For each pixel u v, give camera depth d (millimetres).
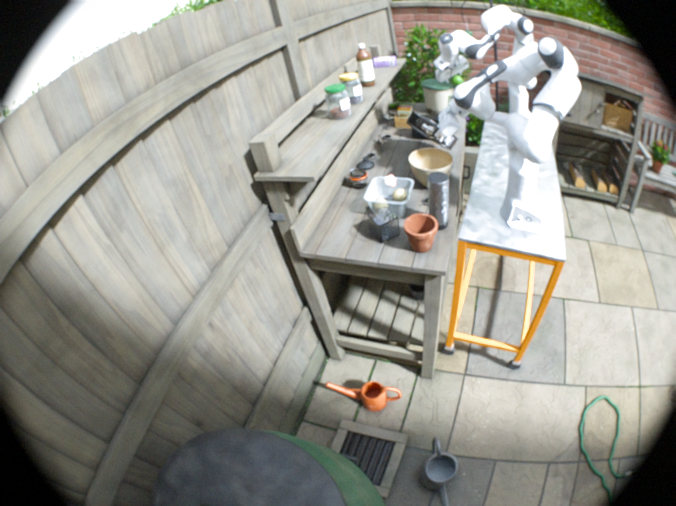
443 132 1216
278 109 1161
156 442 754
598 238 2032
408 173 1462
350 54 1697
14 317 390
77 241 541
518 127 928
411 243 1102
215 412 1017
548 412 1336
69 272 523
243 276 1133
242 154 1034
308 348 1682
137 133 618
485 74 961
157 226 759
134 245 695
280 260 1348
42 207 426
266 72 1049
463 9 2030
